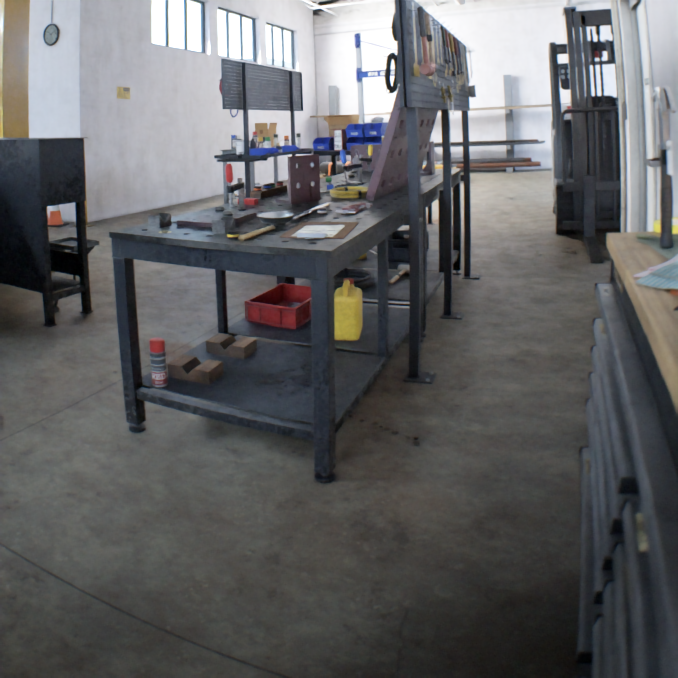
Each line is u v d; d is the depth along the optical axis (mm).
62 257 3745
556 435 1811
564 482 1504
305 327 2789
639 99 3673
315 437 1720
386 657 904
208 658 921
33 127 7848
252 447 1952
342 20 14782
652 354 652
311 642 972
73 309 3675
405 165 3242
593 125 5620
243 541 1384
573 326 2912
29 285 3379
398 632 982
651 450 494
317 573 1231
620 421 697
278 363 2333
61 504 1520
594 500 767
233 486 1685
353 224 2167
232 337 2541
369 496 1592
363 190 2966
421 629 982
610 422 728
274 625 1035
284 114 13186
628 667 316
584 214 4997
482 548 1258
